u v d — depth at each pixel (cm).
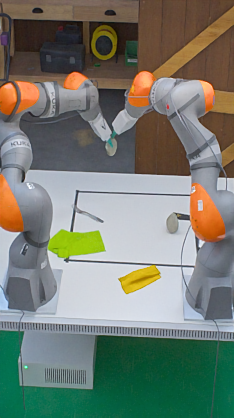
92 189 371.5
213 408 336.1
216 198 276.8
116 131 333.9
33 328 293.7
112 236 339.0
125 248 331.7
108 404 336.9
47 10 598.5
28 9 598.7
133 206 359.6
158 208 358.6
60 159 564.4
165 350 365.7
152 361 359.4
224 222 276.2
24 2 590.3
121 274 316.6
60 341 349.5
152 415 332.2
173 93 280.2
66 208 357.1
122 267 320.5
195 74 400.0
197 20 385.9
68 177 380.5
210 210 275.4
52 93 310.0
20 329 293.9
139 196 367.0
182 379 350.2
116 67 644.6
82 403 337.1
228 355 363.7
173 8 386.1
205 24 385.9
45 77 626.6
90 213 354.0
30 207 279.1
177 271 319.0
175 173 431.2
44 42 639.1
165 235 340.4
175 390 344.5
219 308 289.3
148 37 396.8
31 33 673.1
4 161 288.7
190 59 394.9
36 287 293.7
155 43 397.4
